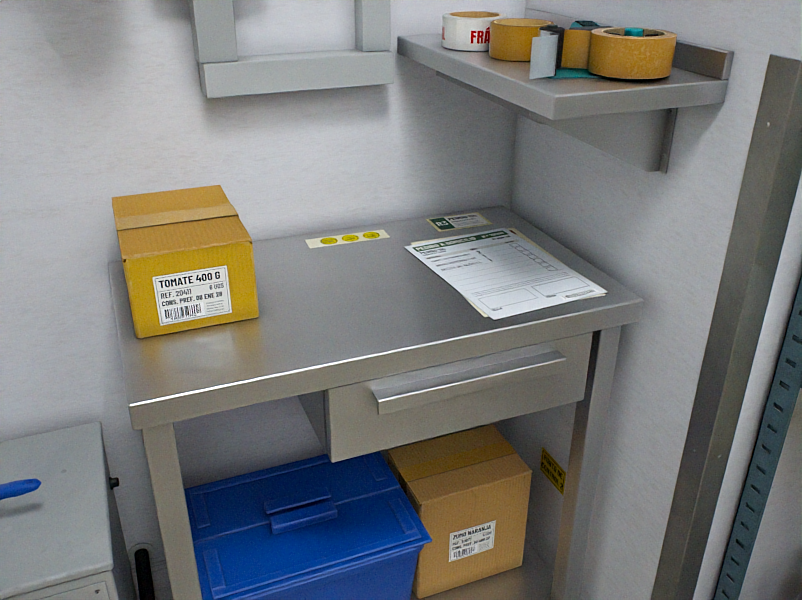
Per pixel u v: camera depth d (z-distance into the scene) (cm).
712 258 105.2
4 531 113.4
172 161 126.3
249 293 108.5
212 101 124.6
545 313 112.2
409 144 141.3
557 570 147.5
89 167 121.8
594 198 128.4
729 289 103.0
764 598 138.8
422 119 140.1
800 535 133.8
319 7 124.6
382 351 102.4
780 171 93.1
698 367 111.5
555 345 114.6
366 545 131.1
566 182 135.4
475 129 145.2
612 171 122.6
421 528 135.3
